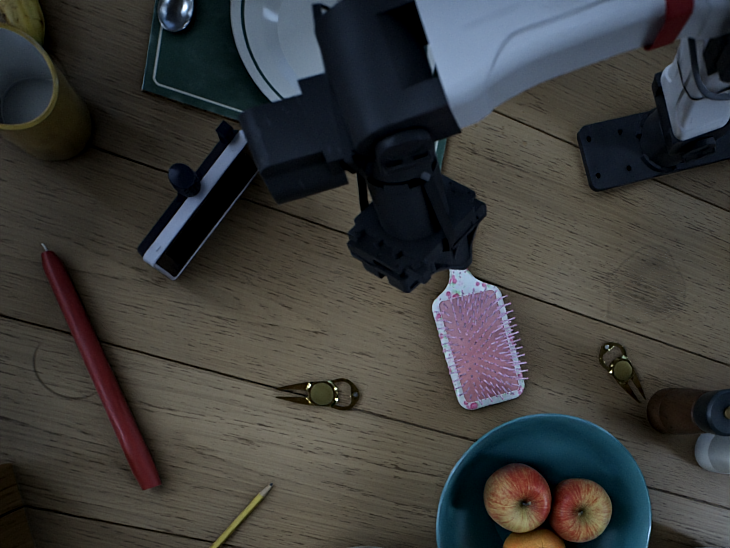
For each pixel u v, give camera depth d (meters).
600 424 0.851
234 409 0.731
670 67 0.624
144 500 0.720
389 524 0.796
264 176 0.452
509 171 0.773
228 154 0.619
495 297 0.777
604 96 0.789
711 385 0.885
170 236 0.616
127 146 0.667
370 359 0.762
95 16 0.644
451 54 0.383
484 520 0.813
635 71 0.795
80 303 0.667
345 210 0.731
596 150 0.786
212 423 0.727
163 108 0.671
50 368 0.678
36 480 0.690
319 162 0.459
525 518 0.744
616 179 0.798
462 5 0.377
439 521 0.726
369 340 0.758
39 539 0.698
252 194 0.704
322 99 0.435
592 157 0.786
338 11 0.378
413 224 0.532
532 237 0.791
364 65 0.384
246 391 0.731
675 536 0.905
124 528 0.719
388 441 0.781
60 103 0.579
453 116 0.411
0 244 0.651
